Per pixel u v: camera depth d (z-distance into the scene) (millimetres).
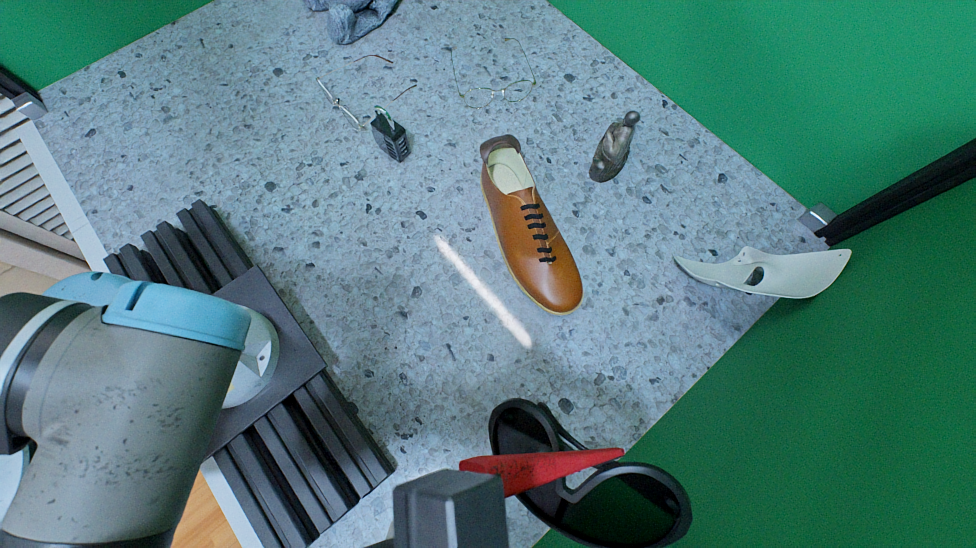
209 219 581
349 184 644
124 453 169
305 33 753
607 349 554
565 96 699
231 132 680
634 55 696
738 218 618
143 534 172
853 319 361
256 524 453
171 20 763
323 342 561
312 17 767
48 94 711
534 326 566
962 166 431
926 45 412
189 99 704
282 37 750
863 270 436
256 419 484
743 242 605
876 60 450
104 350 175
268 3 780
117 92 711
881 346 296
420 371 546
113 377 172
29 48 666
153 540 176
